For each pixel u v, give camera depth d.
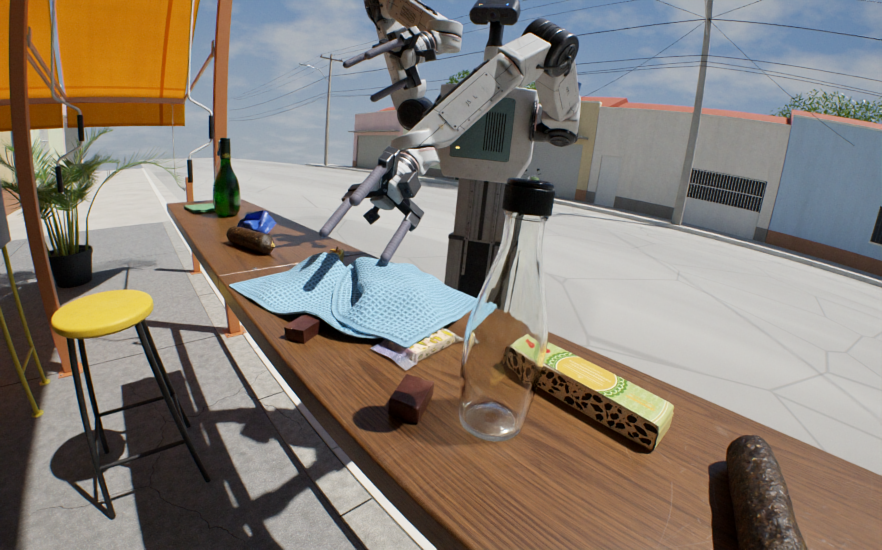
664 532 0.203
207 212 1.127
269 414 1.569
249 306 0.480
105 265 3.109
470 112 0.663
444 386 0.356
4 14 1.280
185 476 1.153
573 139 1.033
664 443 0.289
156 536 0.902
